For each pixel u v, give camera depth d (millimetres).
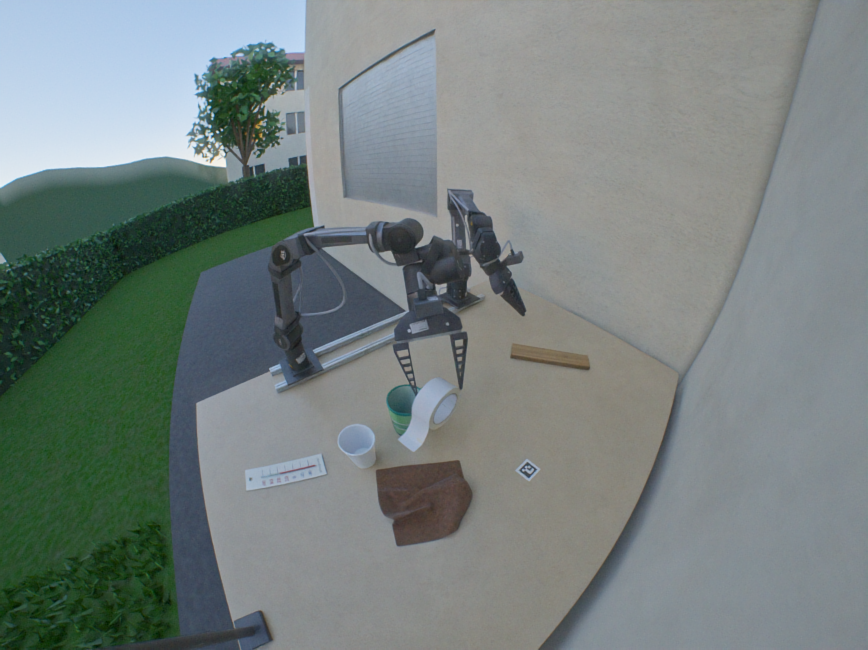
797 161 170
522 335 942
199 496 828
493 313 1068
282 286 596
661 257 702
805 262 151
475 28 800
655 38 347
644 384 678
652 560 205
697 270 591
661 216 649
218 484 417
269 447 543
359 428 537
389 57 1357
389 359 850
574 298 1093
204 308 2542
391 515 416
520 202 1141
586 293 1034
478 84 988
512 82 857
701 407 412
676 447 436
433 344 912
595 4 402
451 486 464
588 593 273
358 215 2538
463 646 195
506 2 612
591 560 294
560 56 631
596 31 468
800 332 141
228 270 3573
